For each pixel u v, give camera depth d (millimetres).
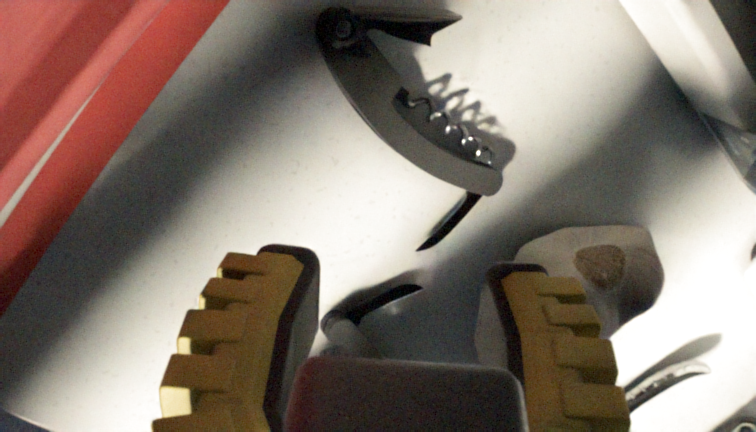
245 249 303
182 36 258
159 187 276
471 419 73
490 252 364
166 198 279
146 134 266
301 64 283
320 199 310
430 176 330
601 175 379
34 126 210
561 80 343
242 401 126
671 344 471
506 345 148
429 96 314
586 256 347
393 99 307
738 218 454
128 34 211
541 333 148
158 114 265
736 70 321
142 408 309
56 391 288
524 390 135
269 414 126
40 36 233
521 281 165
